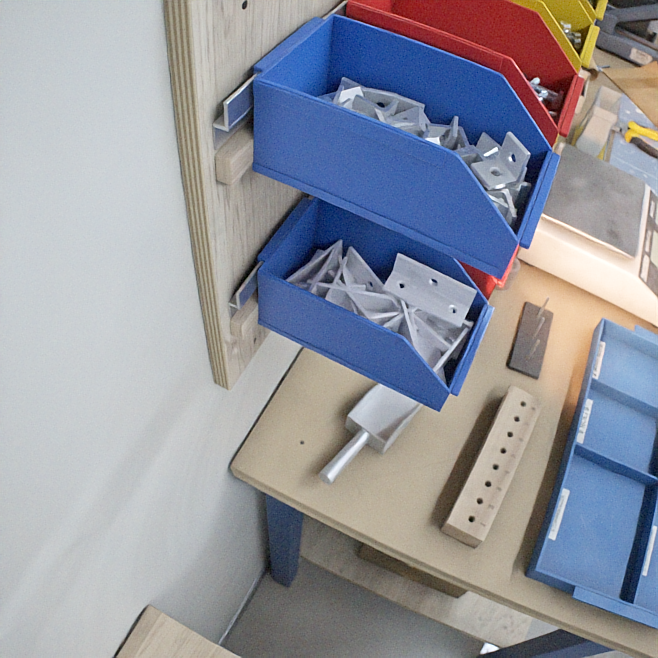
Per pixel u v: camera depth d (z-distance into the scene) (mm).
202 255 444
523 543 735
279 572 1405
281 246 514
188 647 653
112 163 313
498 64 398
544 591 699
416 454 797
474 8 470
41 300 304
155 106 325
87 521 456
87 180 299
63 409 366
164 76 318
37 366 322
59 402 358
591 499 768
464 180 333
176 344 491
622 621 675
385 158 348
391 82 423
